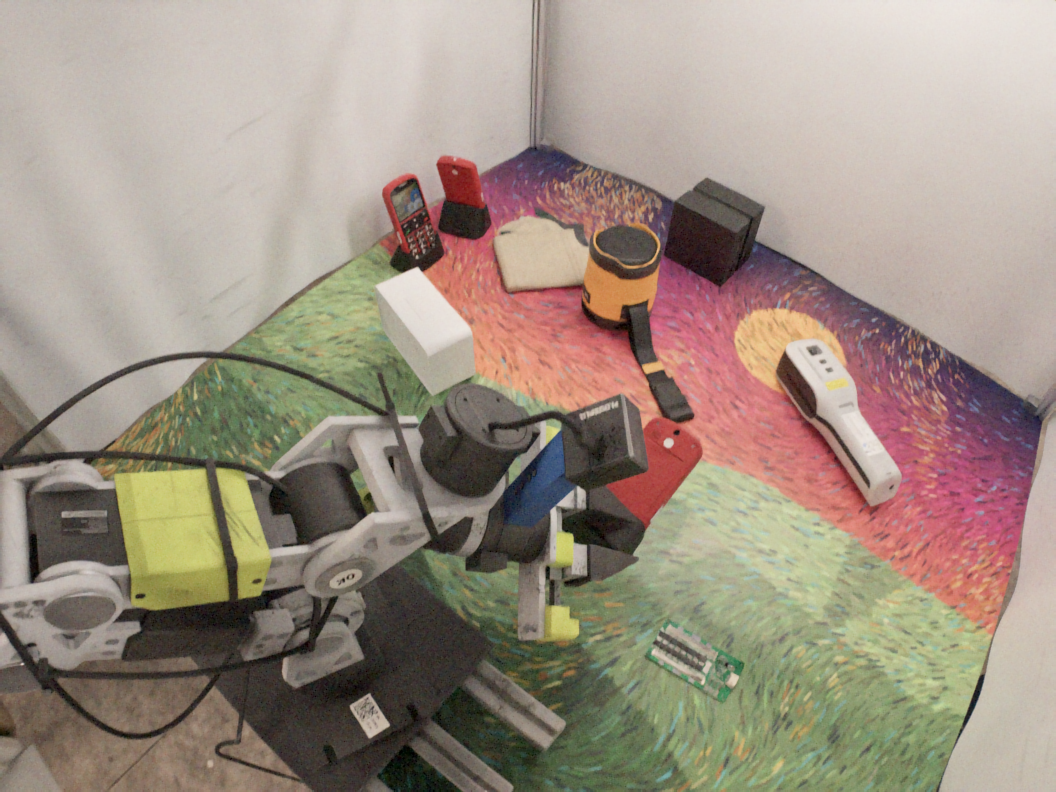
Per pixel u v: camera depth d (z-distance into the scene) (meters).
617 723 0.537
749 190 0.915
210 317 0.749
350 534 0.334
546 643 0.583
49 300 0.542
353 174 0.817
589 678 0.563
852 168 0.783
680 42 0.826
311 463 0.371
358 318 0.833
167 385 0.733
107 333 0.627
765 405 0.766
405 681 0.513
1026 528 0.650
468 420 0.370
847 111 0.735
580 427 0.341
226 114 0.618
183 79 0.546
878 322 0.868
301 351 0.795
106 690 1.127
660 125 0.947
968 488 0.696
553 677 0.563
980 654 0.564
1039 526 0.618
